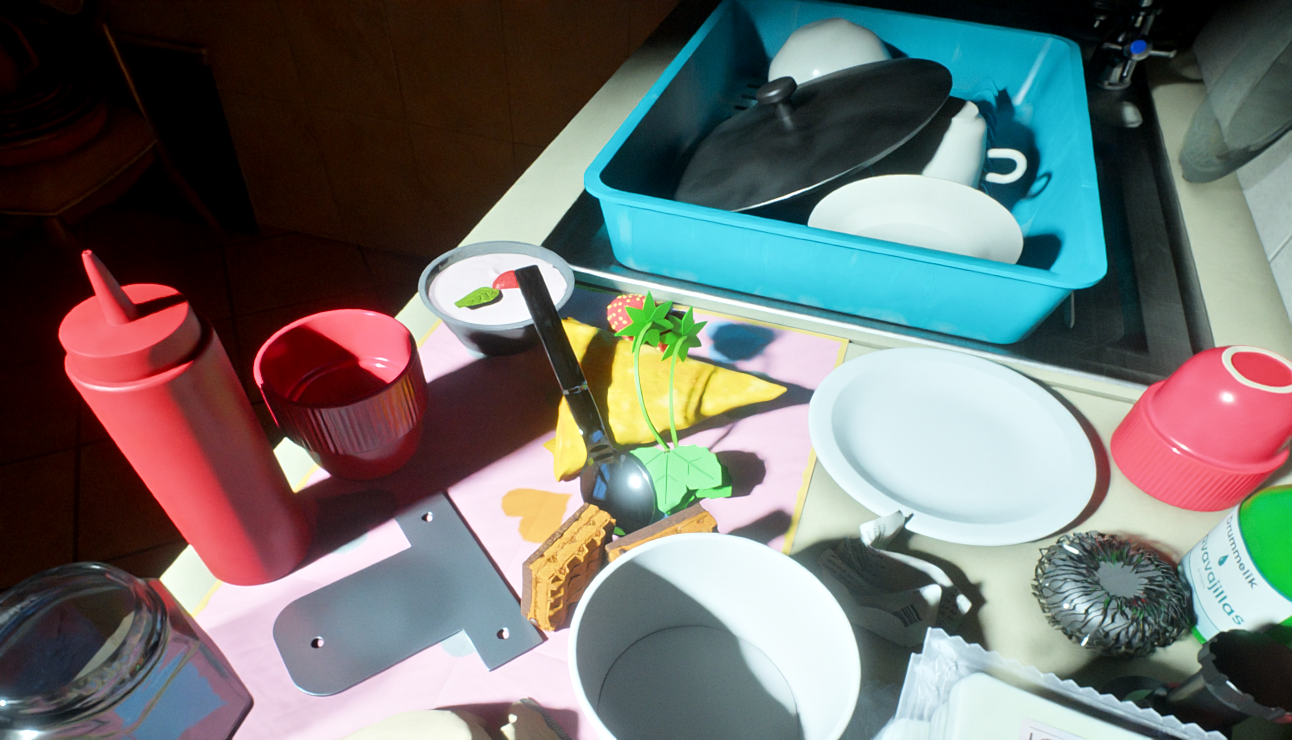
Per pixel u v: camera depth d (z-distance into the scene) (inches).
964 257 20.12
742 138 25.58
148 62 73.96
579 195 27.45
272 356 16.79
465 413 20.13
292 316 75.98
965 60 32.31
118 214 87.48
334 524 17.65
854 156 21.93
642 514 17.85
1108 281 25.21
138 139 69.73
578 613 12.71
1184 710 13.42
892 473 18.85
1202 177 29.83
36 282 78.77
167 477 13.45
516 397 20.58
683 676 14.99
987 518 17.67
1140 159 30.48
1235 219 27.79
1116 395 21.33
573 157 29.52
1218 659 12.46
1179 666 15.84
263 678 15.12
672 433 18.17
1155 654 16.01
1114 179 29.47
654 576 14.30
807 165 22.54
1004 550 17.72
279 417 16.14
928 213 19.59
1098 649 15.92
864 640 16.09
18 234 84.34
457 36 63.27
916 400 20.61
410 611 16.08
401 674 15.26
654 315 18.38
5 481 61.18
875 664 15.73
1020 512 17.78
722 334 22.62
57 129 63.22
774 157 23.47
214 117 76.00
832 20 30.63
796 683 14.63
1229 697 12.28
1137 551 16.64
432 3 61.83
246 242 84.39
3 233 83.24
